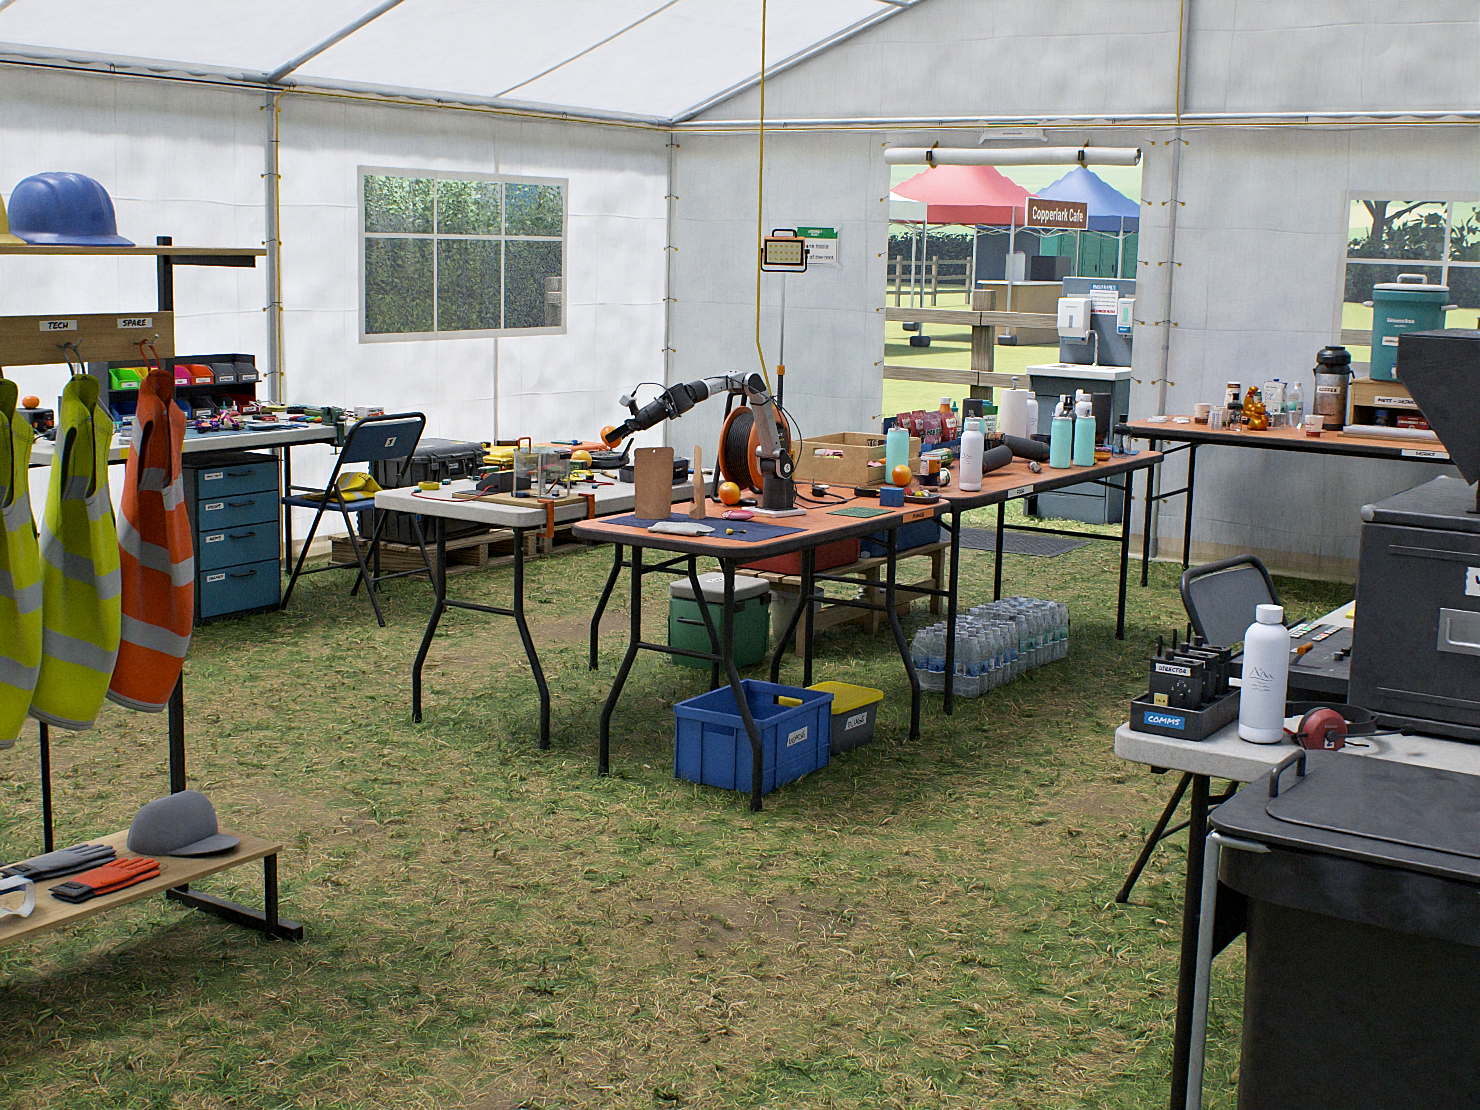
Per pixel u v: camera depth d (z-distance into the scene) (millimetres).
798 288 10107
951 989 3799
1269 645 2918
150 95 7448
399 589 7912
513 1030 3550
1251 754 2891
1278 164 8573
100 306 7359
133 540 3848
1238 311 8764
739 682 4951
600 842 4672
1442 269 8217
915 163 9537
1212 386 8878
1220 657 3084
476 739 5536
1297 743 2953
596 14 8425
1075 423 6674
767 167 10116
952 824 4888
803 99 9981
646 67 9406
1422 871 2155
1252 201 8657
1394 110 8287
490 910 4180
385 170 8608
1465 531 2943
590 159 9856
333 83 8322
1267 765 2864
